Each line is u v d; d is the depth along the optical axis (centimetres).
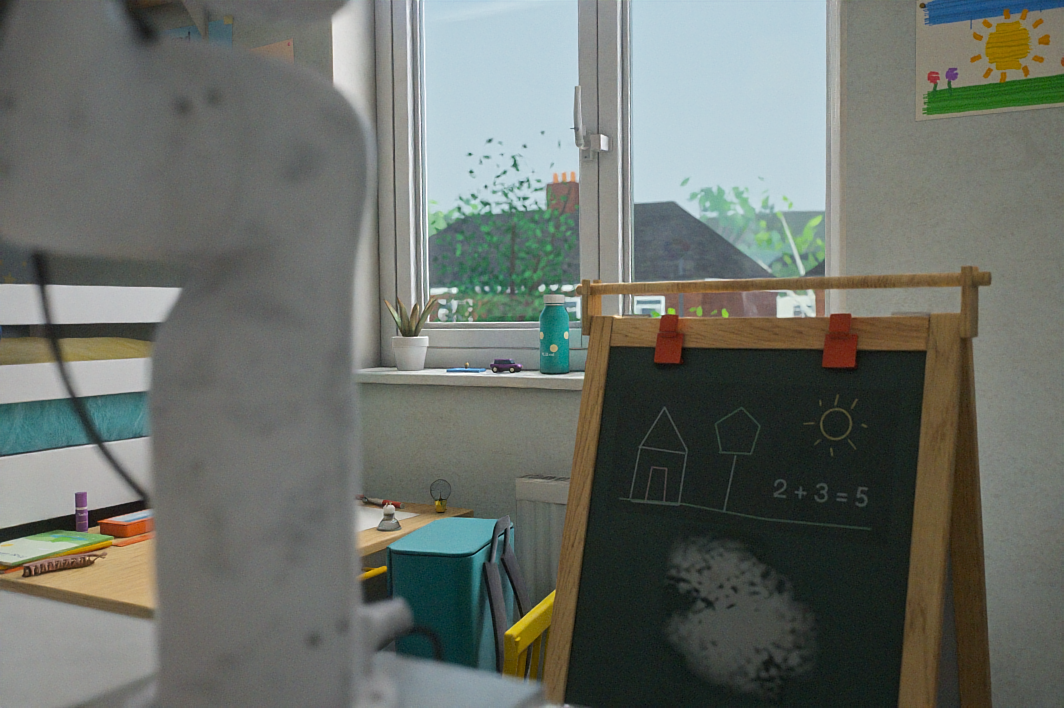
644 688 138.8
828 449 130.2
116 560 172.4
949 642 140.6
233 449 41.8
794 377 135.1
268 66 42.7
